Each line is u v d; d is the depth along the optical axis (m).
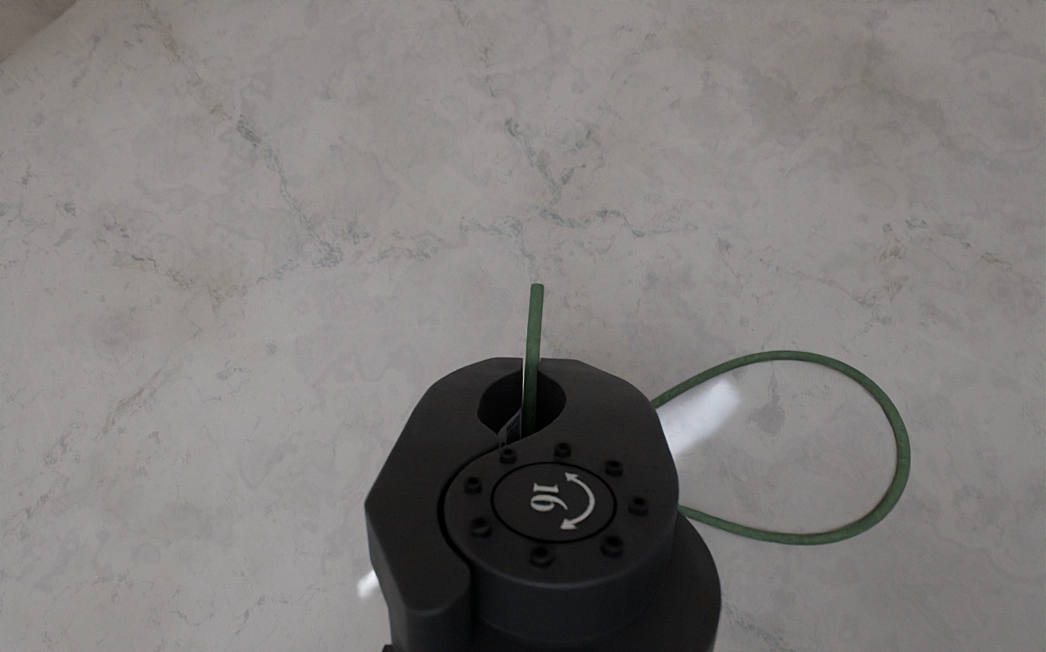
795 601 0.270
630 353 0.302
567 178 0.325
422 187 0.332
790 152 0.317
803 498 0.280
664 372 0.298
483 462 0.109
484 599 0.084
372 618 0.285
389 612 0.089
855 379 0.286
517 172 0.329
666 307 0.305
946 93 0.316
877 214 0.306
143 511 0.307
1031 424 0.278
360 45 0.356
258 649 0.287
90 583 0.301
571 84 0.338
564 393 0.144
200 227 0.339
